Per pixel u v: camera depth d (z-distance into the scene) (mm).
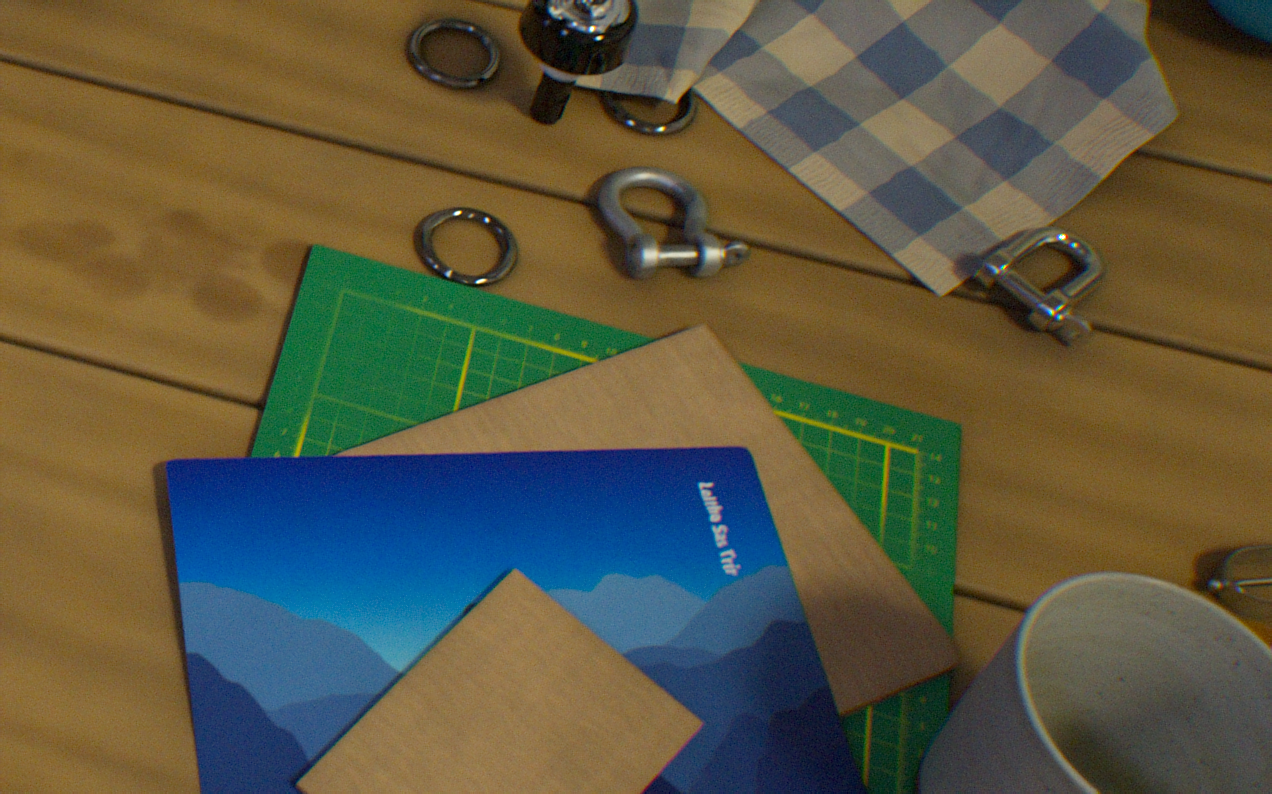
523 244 835
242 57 887
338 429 771
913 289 832
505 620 719
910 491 770
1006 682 630
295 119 868
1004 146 875
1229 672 649
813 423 786
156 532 744
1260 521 776
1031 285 820
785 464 769
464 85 880
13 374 782
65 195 836
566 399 780
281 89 877
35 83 871
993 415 798
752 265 835
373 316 804
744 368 799
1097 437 794
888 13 905
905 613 734
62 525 744
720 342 811
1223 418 803
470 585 730
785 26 910
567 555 740
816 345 813
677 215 849
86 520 746
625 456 766
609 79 880
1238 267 848
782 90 891
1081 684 683
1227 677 650
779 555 745
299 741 693
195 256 821
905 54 901
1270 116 900
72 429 768
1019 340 820
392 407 779
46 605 724
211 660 710
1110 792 693
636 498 756
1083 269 835
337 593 725
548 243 836
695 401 783
